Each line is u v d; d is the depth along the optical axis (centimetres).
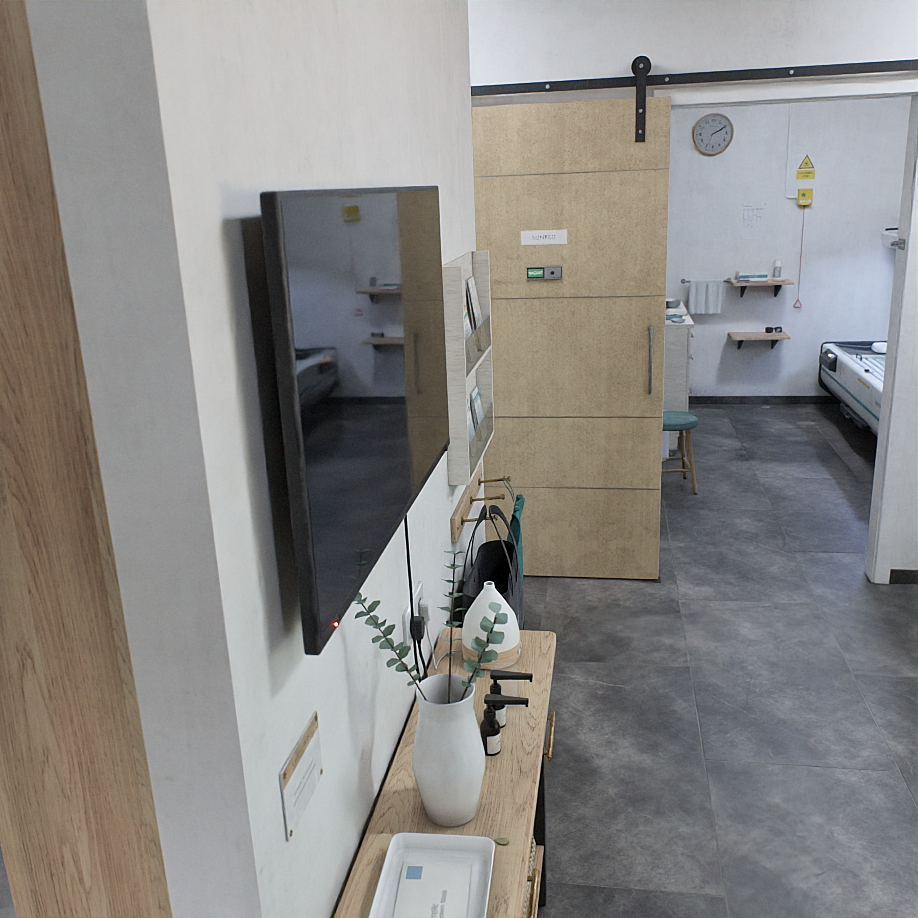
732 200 707.0
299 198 104.0
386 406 145.2
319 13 129.8
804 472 574.4
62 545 112.2
